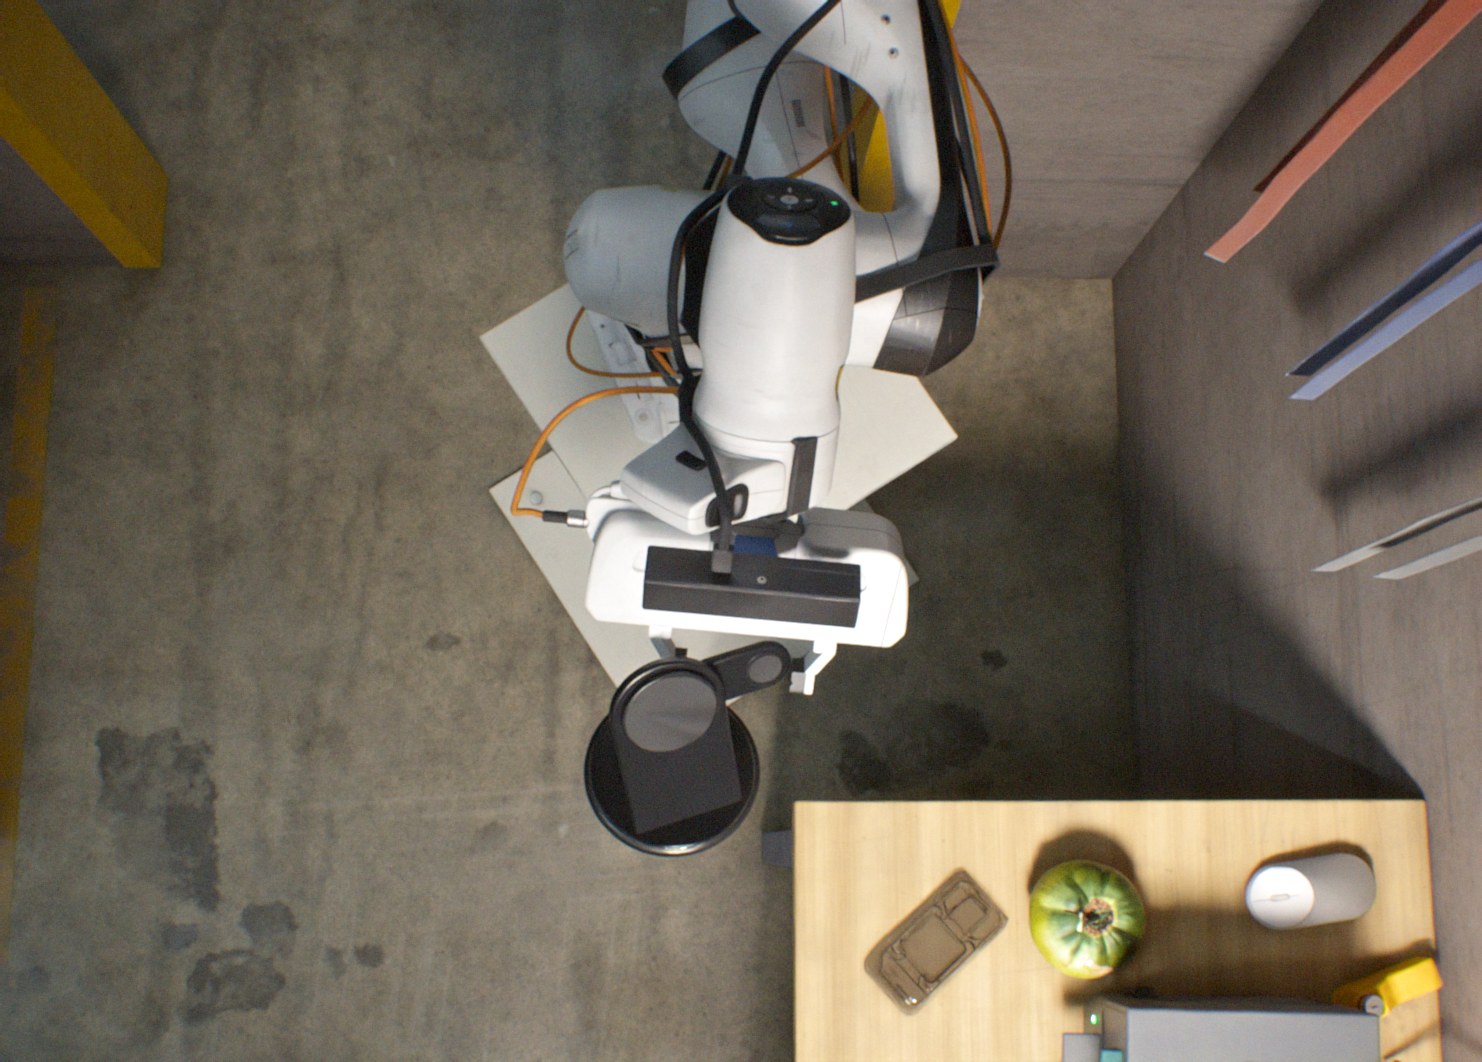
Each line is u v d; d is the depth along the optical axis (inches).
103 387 92.47
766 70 38.68
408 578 91.21
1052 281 95.91
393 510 91.87
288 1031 86.59
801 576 36.43
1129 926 51.13
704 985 87.88
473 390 93.30
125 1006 86.47
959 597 92.27
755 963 88.20
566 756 89.79
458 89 96.58
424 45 97.01
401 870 88.33
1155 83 71.26
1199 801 54.49
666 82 48.92
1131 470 91.69
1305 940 53.78
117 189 86.16
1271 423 69.93
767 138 47.19
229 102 95.87
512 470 92.55
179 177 94.91
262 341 93.33
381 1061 86.50
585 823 89.18
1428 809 54.94
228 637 90.21
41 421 91.96
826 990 52.89
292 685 89.88
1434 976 52.56
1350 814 54.60
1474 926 51.62
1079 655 91.95
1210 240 78.06
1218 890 53.97
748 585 36.11
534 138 96.22
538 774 89.55
